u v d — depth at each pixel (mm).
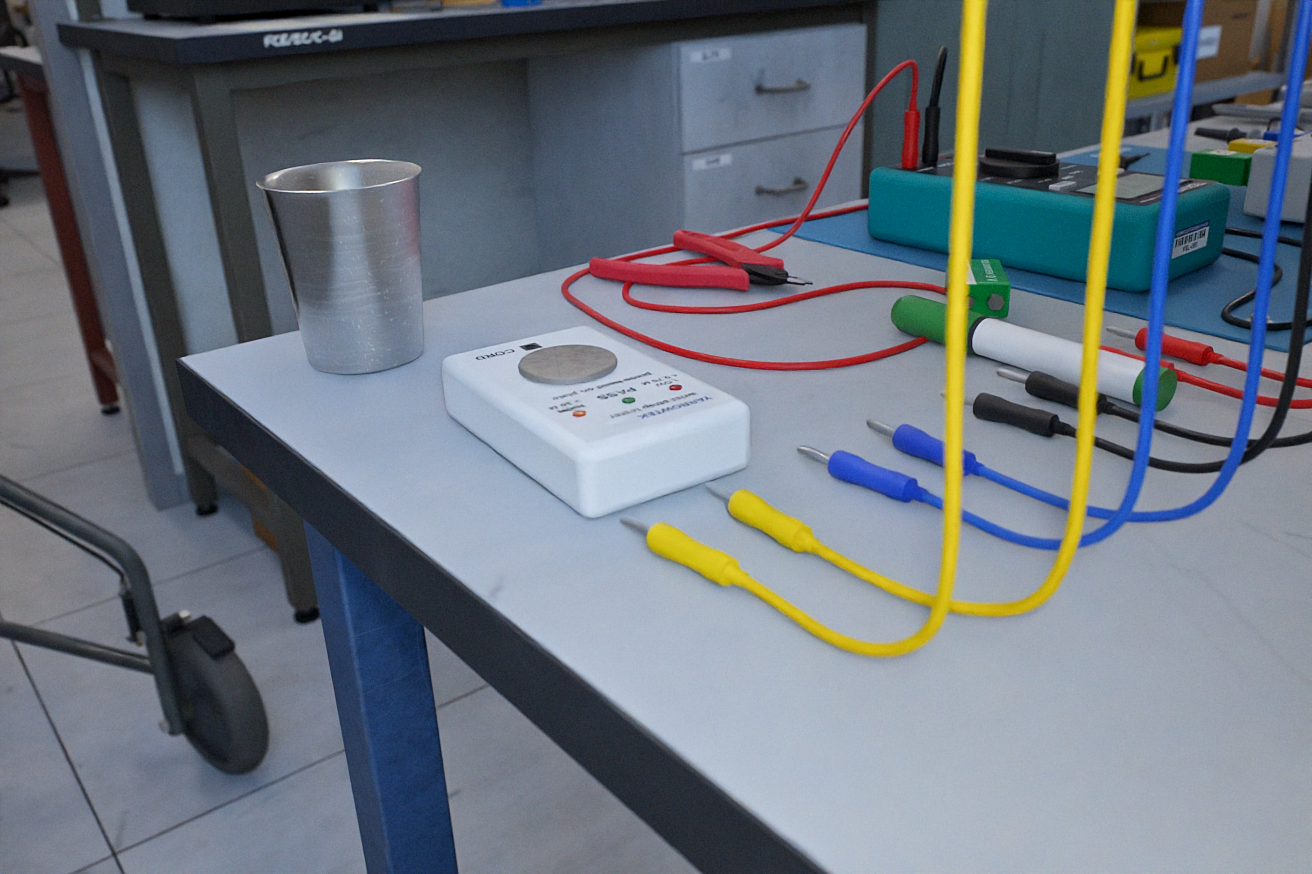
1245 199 698
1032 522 366
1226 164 720
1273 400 433
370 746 579
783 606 316
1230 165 718
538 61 2148
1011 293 592
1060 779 256
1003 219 617
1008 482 381
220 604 1797
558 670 306
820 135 2072
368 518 392
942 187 643
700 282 614
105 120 1811
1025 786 254
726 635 314
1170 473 394
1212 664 293
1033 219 603
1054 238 597
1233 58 3270
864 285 609
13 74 5289
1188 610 316
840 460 394
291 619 1748
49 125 2316
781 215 2071
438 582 357
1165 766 259
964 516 361
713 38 1882
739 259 634
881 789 255
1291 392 346
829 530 366
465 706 1532
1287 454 405
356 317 502
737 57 1900
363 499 400
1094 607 319
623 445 373
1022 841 239
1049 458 409
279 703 1554
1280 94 3315
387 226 492
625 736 286
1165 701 280
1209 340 516
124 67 1659
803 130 2042
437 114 2215
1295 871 229
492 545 366
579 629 319
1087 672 292
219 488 2165
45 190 2366
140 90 1880
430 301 619
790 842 242
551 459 385
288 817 1349
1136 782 254
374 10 1670
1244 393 314
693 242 679
